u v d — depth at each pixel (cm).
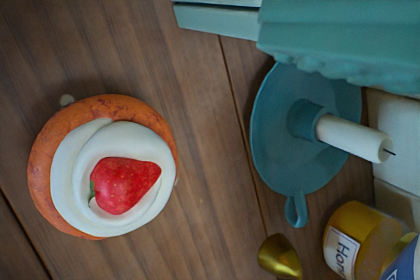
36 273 25.1
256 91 32.0
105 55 24.4
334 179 40.8
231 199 33.2
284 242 36.5
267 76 30.0
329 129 31.2
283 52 5.5
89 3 23.2
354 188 43.2
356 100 37.4
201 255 32.7
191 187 30.5
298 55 5.3
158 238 29.9
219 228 33.2
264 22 5.9
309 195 39.0
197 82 28.6
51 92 23.1
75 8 22.8
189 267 32.3
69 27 22.9
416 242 16.8
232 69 30.2
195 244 32.1
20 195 23.5
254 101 32.2
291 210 36.2
